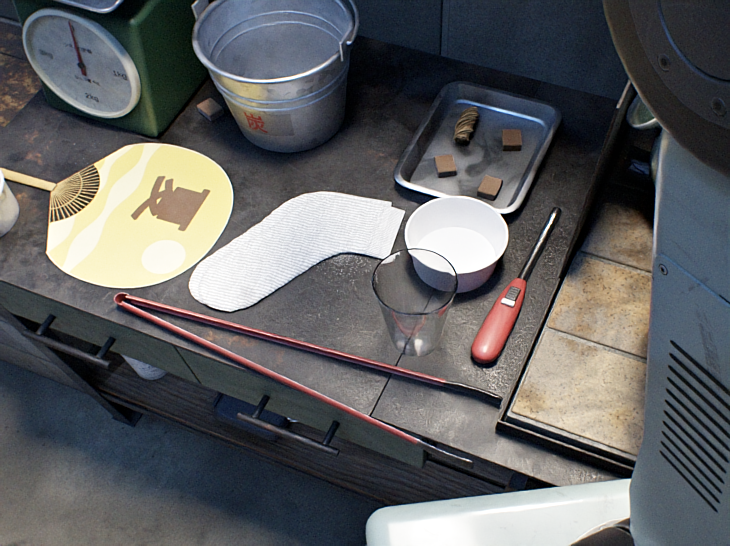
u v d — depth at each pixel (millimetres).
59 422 1731
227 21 1028
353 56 1170
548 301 908
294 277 972
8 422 1736
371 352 917
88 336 1127
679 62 183
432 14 1116
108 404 1603
